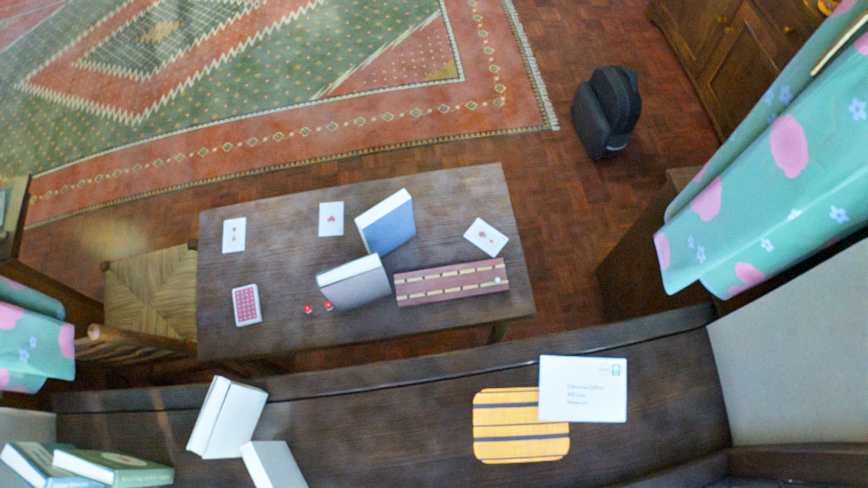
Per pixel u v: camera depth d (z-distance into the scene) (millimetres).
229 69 2326
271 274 1115
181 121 2213
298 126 2161
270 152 2114
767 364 664
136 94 2313
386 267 1113
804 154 448
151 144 2172
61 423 808
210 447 660
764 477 608
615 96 1746
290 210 1175
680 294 1218
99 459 645
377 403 828
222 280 1112
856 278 458
